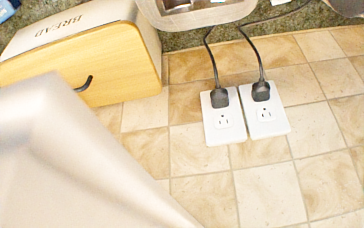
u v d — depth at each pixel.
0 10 0.376
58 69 0.395
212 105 0.412
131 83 0.438
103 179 0.062
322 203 0.296
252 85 0.394
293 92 0.419
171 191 0.364
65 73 0.405
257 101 0.401
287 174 0.336
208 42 0.539
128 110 0.484
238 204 0.329
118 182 0.068
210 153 0.388
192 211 0.338
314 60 0.451
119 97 0.470
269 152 0.364
